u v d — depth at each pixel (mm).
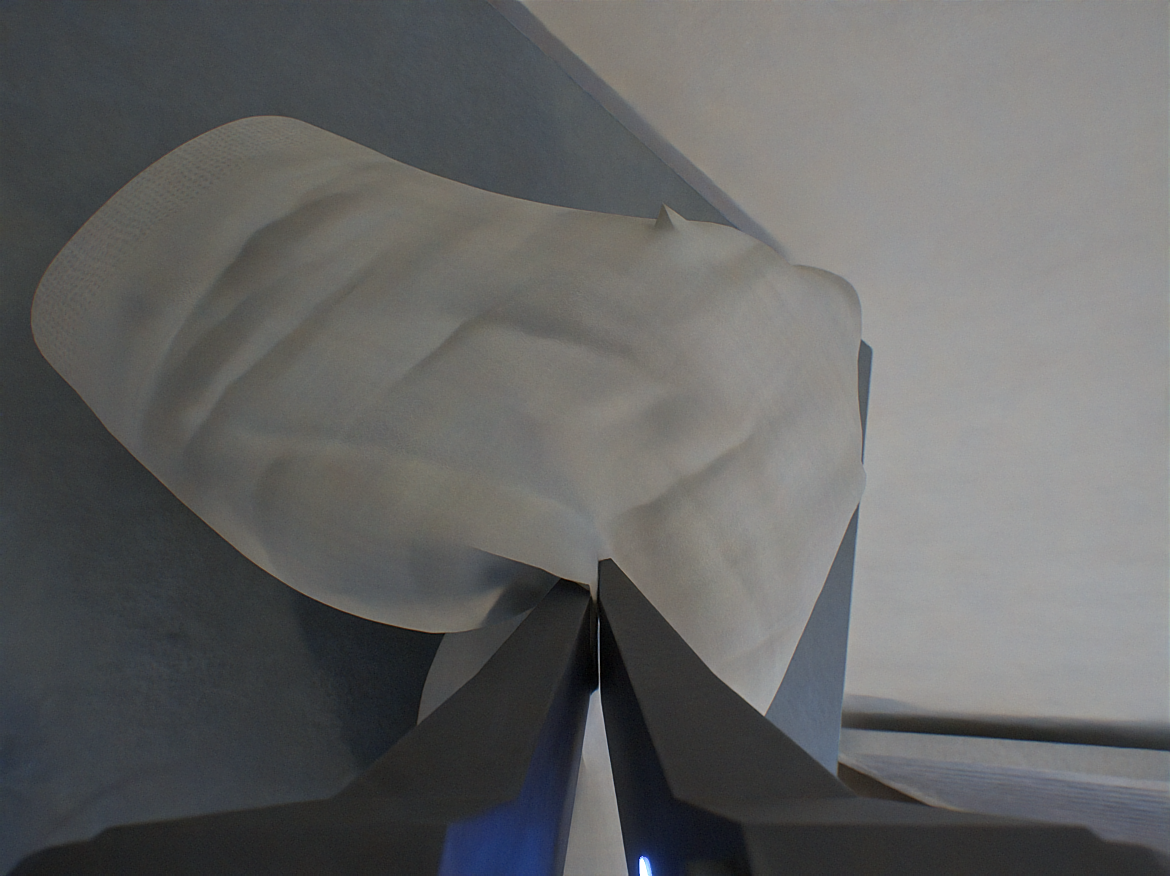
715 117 411
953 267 457
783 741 75
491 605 130
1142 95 347
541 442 117
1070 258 431
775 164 427
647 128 428
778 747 74
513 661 90
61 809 170
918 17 342
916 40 350
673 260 131
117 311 141
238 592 202
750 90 392
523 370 120
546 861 84
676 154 438
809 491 134
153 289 140
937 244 445
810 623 344
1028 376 521
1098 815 1258
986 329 493
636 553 123
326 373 123
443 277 131
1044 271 443
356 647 218
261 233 143
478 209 145
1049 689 1030
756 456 126
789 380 135
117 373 138
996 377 530
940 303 484
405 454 115
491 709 81
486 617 133
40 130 202
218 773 189
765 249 151
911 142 394
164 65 227
